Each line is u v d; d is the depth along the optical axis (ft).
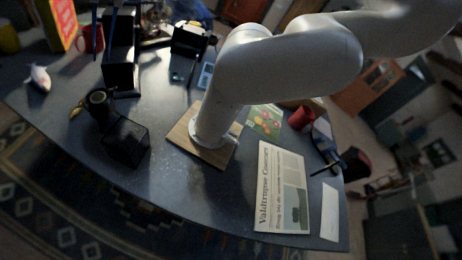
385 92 12.571
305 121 1.969
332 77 0.496
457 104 7.688
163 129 1.312
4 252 1.023
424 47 0.409
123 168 0.979
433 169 8.897
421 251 2.522
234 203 1.205
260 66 0.518
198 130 1.294
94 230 2.039
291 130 2.102
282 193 1.419
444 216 2.831
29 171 1.830
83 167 2.539
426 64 7.254
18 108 0.707
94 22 0.516
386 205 5.034
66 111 0.942
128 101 1.298
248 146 1.614
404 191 4.515
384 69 8.750
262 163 1.530
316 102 2.204
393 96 11.544
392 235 3.673
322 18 0.495
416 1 0.326
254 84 0.571
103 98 0.887
